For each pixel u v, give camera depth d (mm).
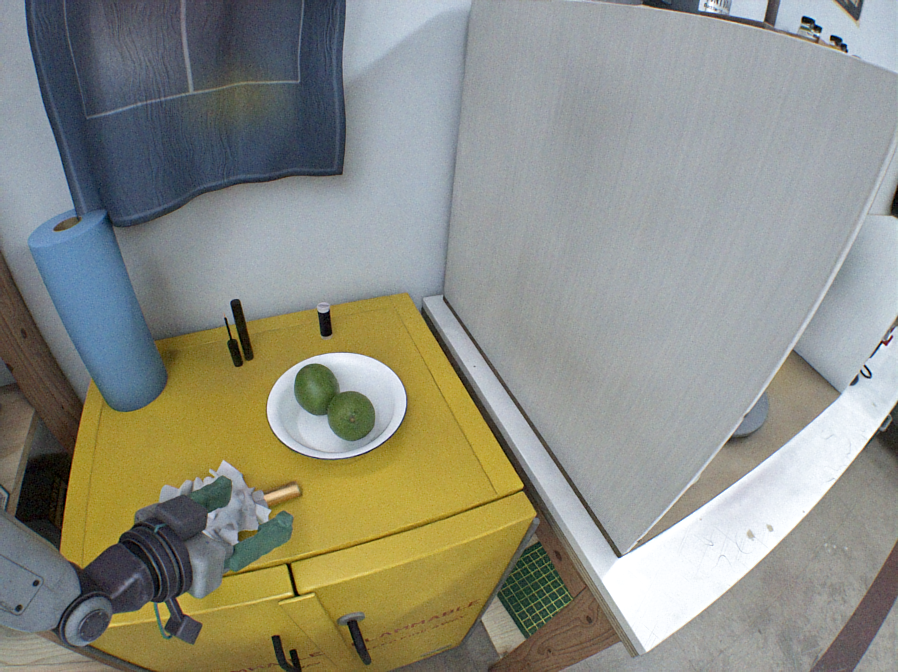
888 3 767
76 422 628
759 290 257
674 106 284
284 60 450
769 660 960
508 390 657
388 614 558
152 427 522
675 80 274
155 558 258
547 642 631
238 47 419
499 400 653
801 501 515
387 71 559
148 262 585
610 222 388
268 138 502
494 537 488
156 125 391
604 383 444
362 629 572
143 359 522
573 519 503
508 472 531
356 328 724
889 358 841
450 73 595
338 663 675
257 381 612
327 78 458
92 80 314
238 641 446
